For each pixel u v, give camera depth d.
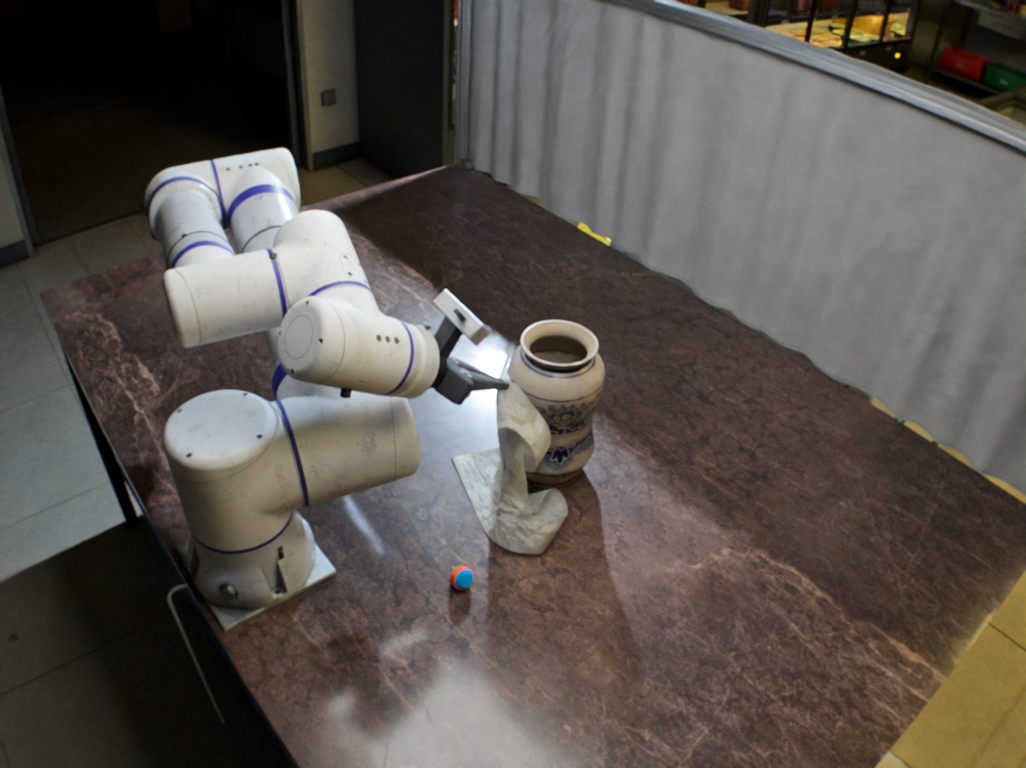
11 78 5.799
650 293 1.899
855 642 1.143
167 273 0.919
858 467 1.453
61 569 2.119
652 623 1.164
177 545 1.211
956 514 1.363
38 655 1.887
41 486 2.365
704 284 1.867
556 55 1.971
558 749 0.998
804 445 1.496
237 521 1.039
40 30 7.098
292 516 1.142
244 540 1.065
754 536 1.309
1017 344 1.317
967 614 1.184
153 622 2.016
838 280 1.583
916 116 1.314
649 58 1.749
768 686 1.082
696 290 1.902
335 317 0.886
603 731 1.021
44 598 2.033
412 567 1.225
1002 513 1.367
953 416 1.469
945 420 1.487
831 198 1.528
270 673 1.058
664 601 1.197
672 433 1.506
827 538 1.310
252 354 1.630
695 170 1.785
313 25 3.859
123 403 1.485
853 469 1.448
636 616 1.173
